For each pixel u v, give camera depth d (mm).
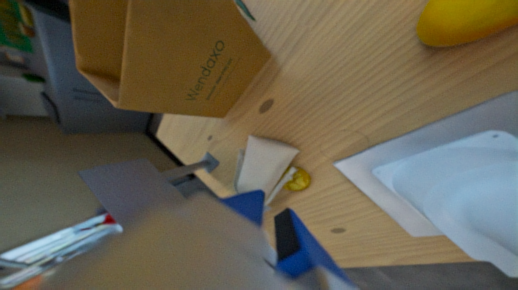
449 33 119
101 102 1302
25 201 900
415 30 153
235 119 304
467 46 141
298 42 206
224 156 357
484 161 113
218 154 365
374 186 210
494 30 111
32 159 1081
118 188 179
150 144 1852
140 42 118
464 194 116
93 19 148
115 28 163
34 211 888
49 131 1304
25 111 1207
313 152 248
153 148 1827
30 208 889
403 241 227
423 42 140
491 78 141
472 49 141
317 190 268
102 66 185
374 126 197
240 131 308
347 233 268
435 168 137
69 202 1006
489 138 143
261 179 261
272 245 382
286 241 55
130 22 104
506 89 139
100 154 1394
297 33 203
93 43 163
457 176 116
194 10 121
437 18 117
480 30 111
